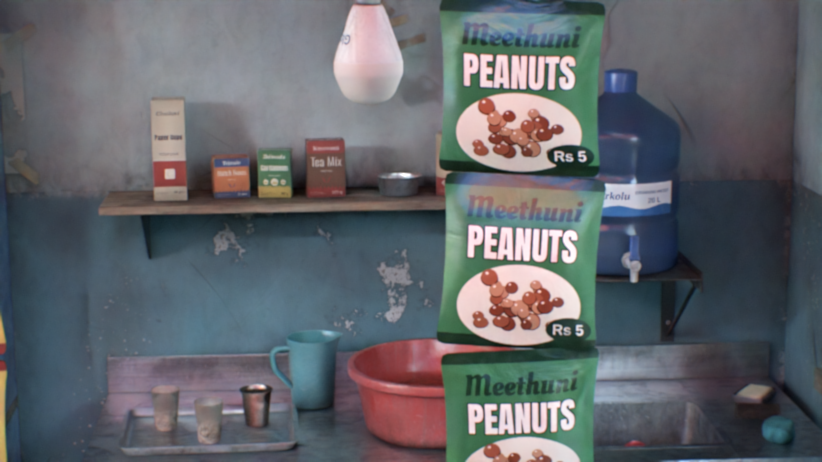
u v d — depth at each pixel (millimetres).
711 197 3556
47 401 3546
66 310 3508
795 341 3557
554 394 816
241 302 3531
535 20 780
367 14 1393
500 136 796
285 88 3446
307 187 3375
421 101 3471
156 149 3322
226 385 3553
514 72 783
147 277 3506
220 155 3391
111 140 3442
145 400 3485
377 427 3198
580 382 819
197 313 3529
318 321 3551
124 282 3505
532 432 819
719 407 3413
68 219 3470
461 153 807
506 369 815
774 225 3578
